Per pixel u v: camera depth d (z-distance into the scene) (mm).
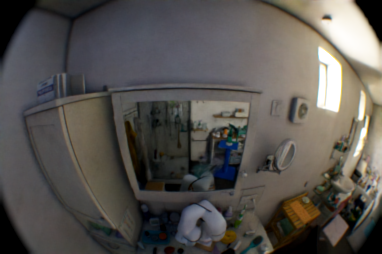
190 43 489
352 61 360
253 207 912
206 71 540
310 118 650
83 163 318
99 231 542
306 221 630
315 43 450
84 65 467
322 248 365
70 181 309
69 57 425
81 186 307
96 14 356
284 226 839
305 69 529
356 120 672
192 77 547
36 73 219
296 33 444
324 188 909
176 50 498
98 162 409
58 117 218
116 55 478
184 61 519
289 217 765
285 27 438
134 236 583
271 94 587
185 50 500
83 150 325
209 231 533
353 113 666
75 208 382
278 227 914
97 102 405
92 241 505
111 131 524
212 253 568
